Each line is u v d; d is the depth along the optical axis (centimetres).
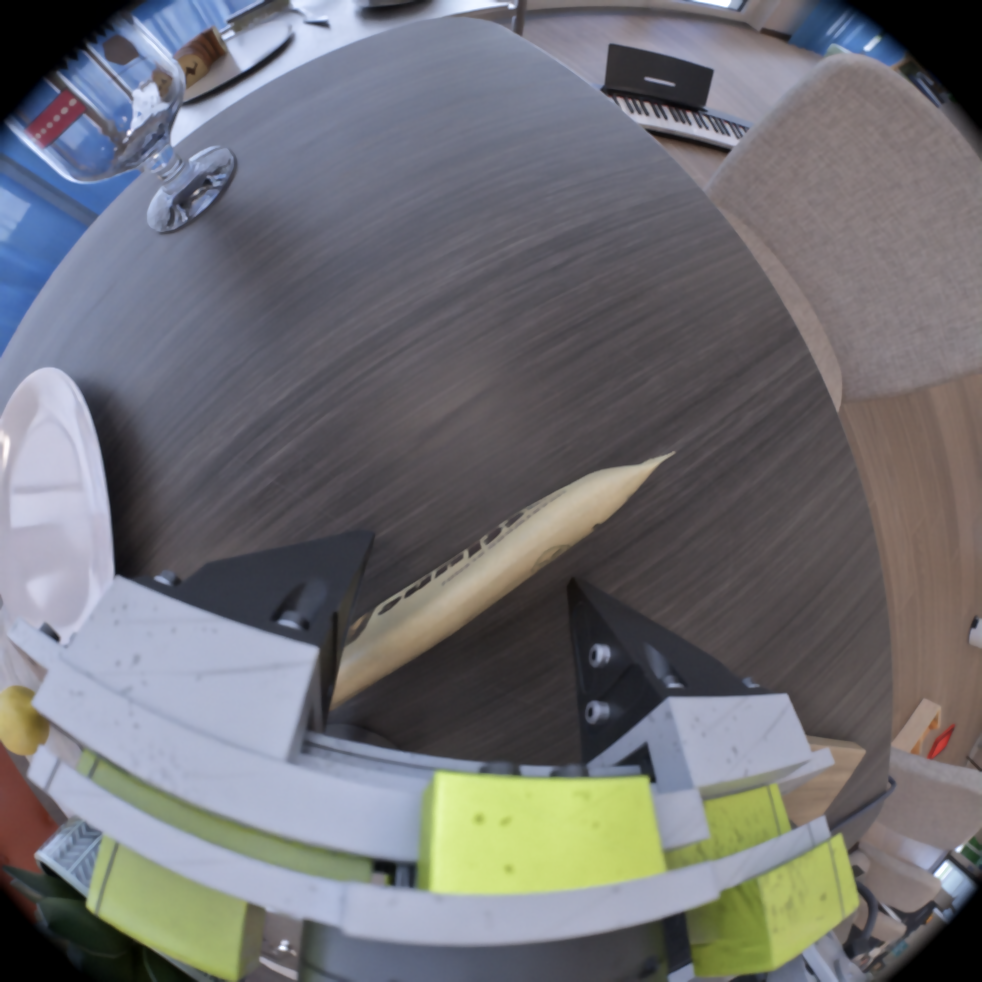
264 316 15.4
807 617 17.4
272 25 30.3
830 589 17.4
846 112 16.4
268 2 25.5
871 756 19.0
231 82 33.0
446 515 16.3
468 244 15.6
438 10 33.2
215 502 15.9
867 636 17.8
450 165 15.2
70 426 14.3
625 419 16.3
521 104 14.9
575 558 16.6
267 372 15.6
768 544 17.0
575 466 16.4
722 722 6.6
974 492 99.7
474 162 15.2
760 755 6.0
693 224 15.7
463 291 15.7
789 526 17.0
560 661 17.0
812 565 17.2
